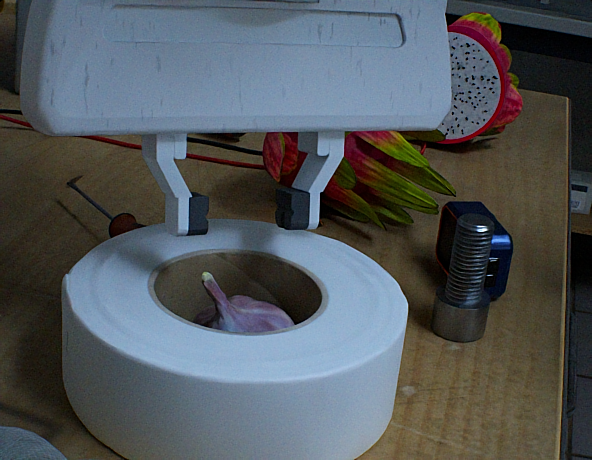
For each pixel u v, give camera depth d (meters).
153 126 0.474
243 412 0.454
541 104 1.010
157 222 0.703
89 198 0.690
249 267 0.556
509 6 2.029
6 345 0.553
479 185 0.812
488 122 0.852
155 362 0.453
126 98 0.466
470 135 0.858
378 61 0.515
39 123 0.457
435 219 0.748
